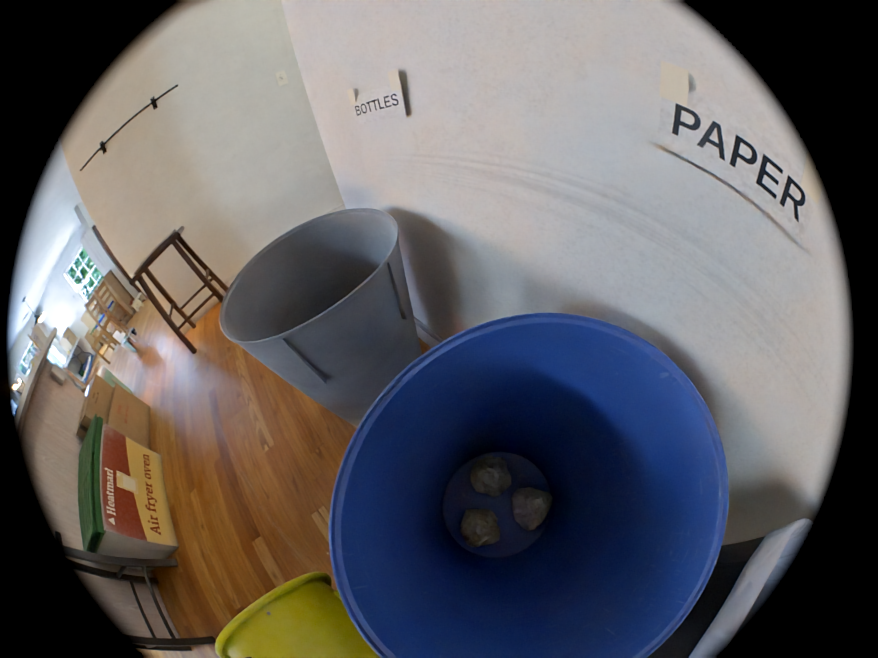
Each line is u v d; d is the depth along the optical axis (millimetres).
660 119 81
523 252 324
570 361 269
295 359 320
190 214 933
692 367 191
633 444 245
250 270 433
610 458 296
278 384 867
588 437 340
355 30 171
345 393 434
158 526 402
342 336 326
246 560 460
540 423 418
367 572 149
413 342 524
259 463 677
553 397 339
